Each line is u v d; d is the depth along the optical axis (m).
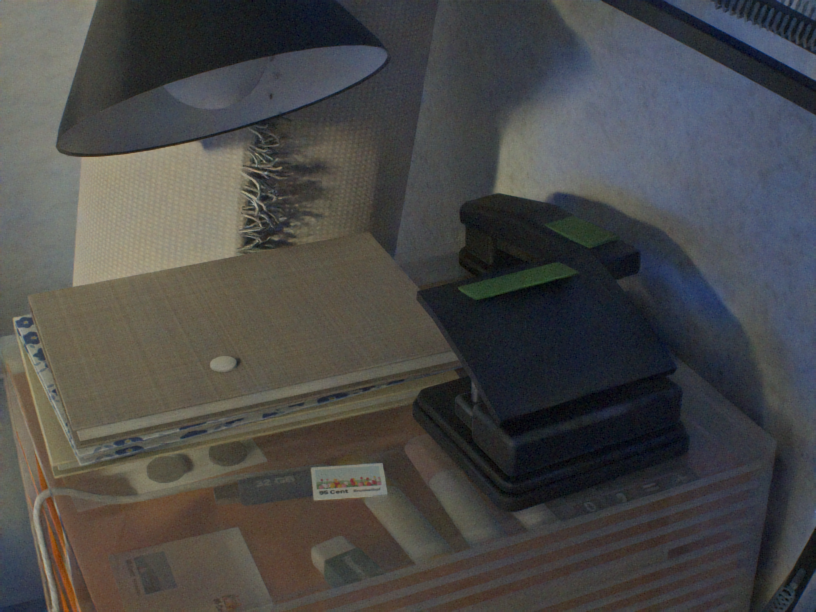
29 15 1.166
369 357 0.710
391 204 0.903
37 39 1.178
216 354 0.715
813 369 0.699
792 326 0.709
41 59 1.188
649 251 0.828
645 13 0.568
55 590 0.744
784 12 0.533
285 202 0.843
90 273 0.897
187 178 0.818
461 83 1.025
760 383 0.747
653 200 0.812
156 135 0.764
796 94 0.543
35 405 0.722
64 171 1.244
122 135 0.748
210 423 0.681
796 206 0.685
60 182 1.247
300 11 0.638
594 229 0.767
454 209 1.085
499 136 0.985
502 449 0.634
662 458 0.669
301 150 0.830
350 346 0.720
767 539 0.769
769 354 0.734
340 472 0.668
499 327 0.666
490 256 0.836
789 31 0.521
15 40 1.170
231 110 0.776
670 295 0.816
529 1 0.900
